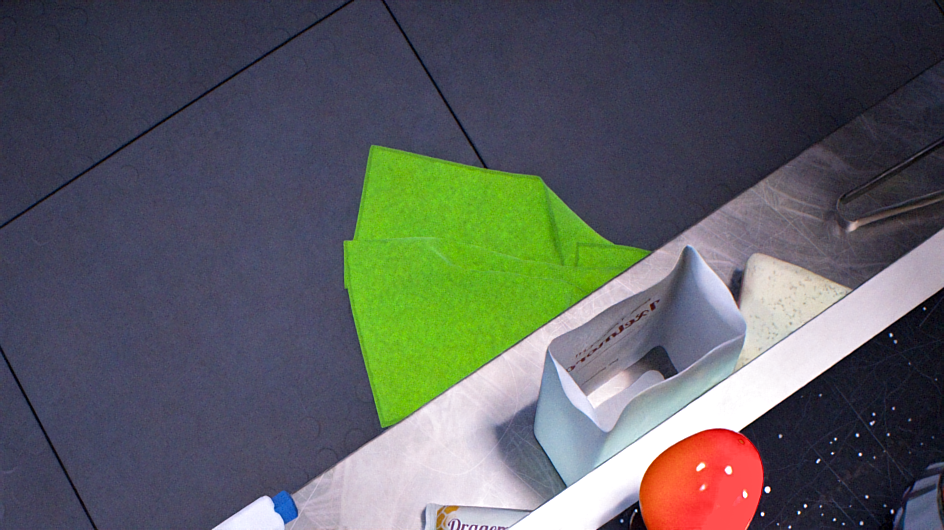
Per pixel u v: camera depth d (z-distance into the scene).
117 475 2.261
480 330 2.277
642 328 1.730
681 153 2.311
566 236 2.280
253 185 2.321
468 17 2.352
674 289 1.691
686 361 1.764
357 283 2.288
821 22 2.337
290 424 2.265
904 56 2.326
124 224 2.318
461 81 2.337
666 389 1.601
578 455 1.700
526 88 2.333
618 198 2.303
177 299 2.298
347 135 2.329
